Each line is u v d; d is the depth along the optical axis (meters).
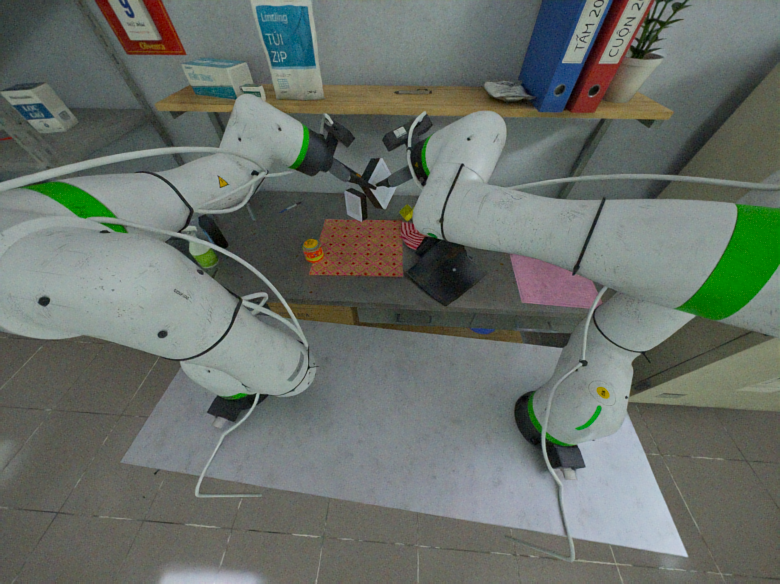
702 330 1.005
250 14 0.890
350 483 0.628
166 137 1.209
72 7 0.905
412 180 1.319
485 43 0.908
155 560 1.123
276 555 1.131
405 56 0.949
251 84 0.843
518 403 0.724
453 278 0.987
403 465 0.650
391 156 1.232
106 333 0.226
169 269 0.239
